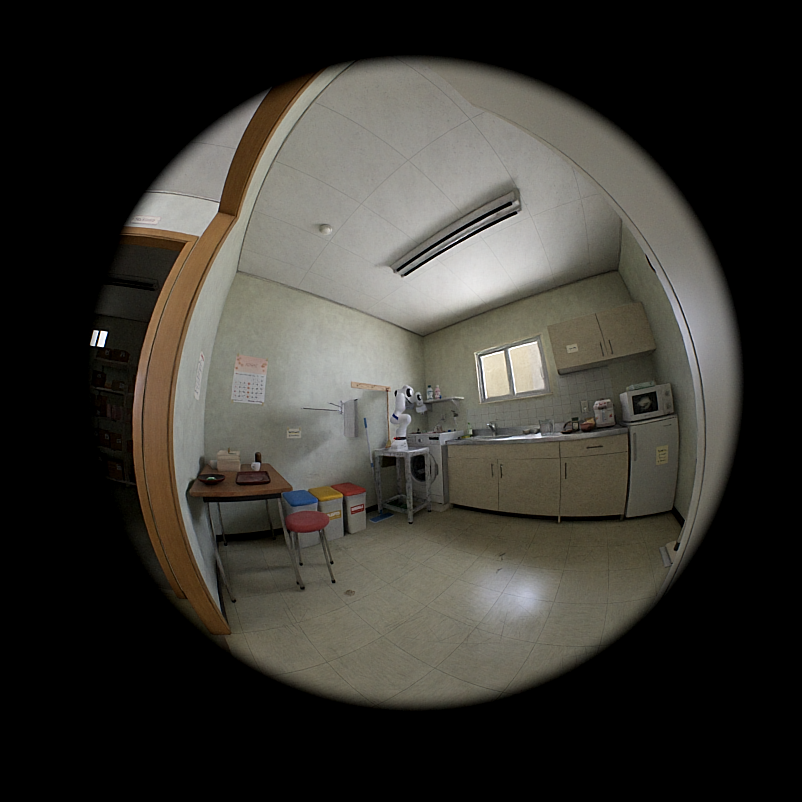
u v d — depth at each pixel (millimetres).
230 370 1373
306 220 1151
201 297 630
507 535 1368
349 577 954
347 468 2052
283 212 1023
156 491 301
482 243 1512
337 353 2220
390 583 922
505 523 1586
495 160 760
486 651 351
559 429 1891
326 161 733
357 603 719
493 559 1081
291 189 862
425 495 2319
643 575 334
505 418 2352
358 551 1287
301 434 1772
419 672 274
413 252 1610
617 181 57
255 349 1563
